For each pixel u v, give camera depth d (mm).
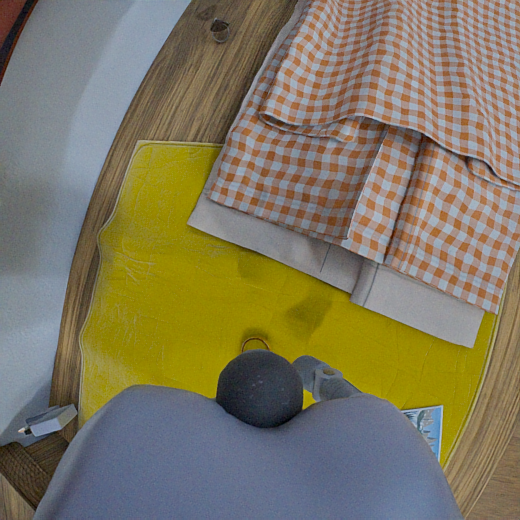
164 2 228
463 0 150
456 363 151
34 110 159
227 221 197
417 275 157
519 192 141
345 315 169
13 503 141
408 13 154
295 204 180
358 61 160
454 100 147
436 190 150
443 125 146
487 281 145
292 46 164
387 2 157
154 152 226
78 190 231
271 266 182
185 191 214
